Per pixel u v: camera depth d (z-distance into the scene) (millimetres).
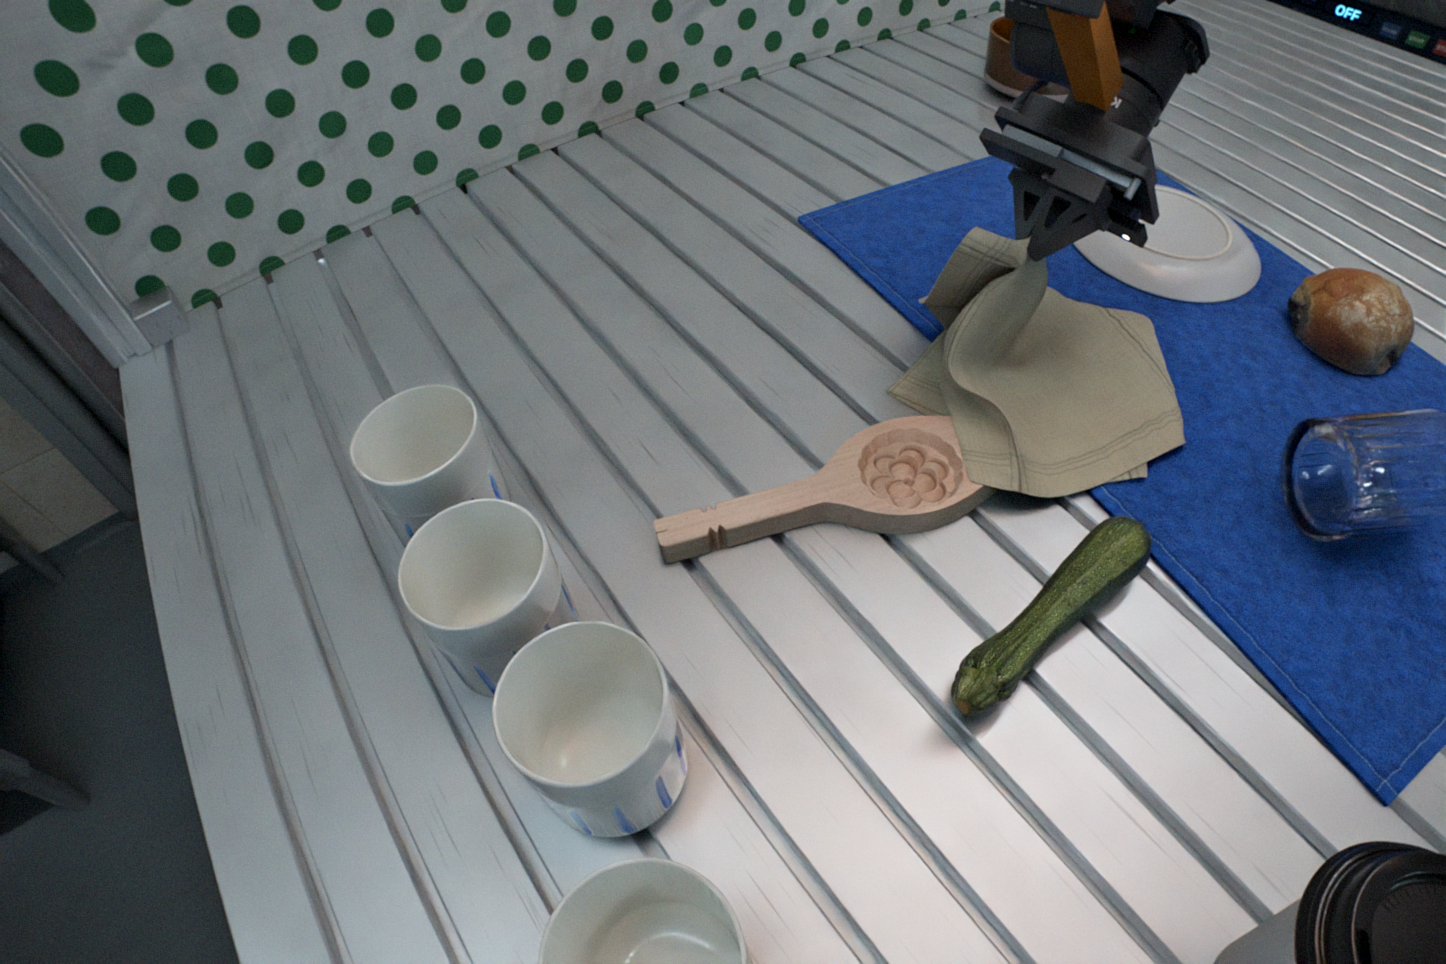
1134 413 549
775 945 366
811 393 589
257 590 495
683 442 563
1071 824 397
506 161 816
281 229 707
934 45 994
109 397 1581
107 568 1606
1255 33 1068
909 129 839
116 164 580
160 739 1356
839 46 974
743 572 497
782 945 366
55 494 1534
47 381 1398
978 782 413
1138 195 450
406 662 462
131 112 564
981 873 384
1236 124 868
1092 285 658
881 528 507
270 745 441
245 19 574
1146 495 520
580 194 772
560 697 408
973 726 432
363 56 652
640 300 661
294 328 665
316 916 372
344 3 613
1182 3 1140
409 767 422
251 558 511
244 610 486
